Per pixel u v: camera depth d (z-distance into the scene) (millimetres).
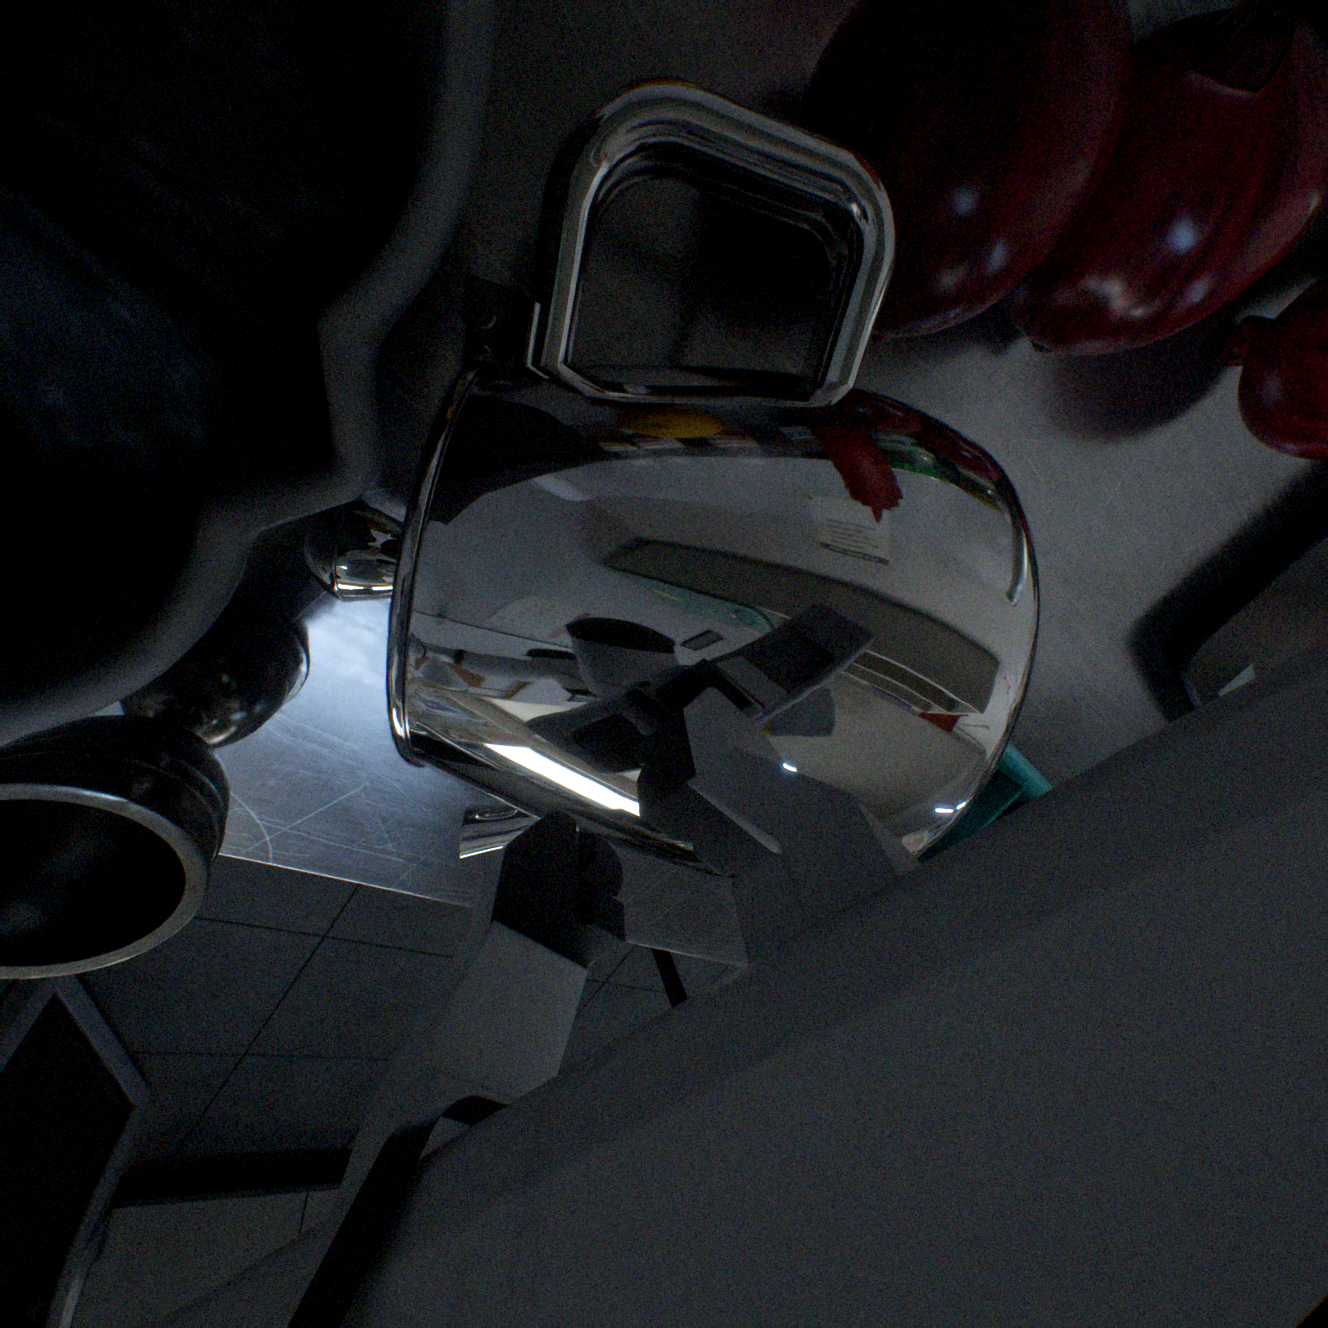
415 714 106
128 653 86
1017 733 335
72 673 86
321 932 1270
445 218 74
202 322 137
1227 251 147
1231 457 285
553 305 116
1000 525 103
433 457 96
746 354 188
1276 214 142
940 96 116
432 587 95
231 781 197
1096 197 149
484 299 112
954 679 96
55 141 117
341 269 128
